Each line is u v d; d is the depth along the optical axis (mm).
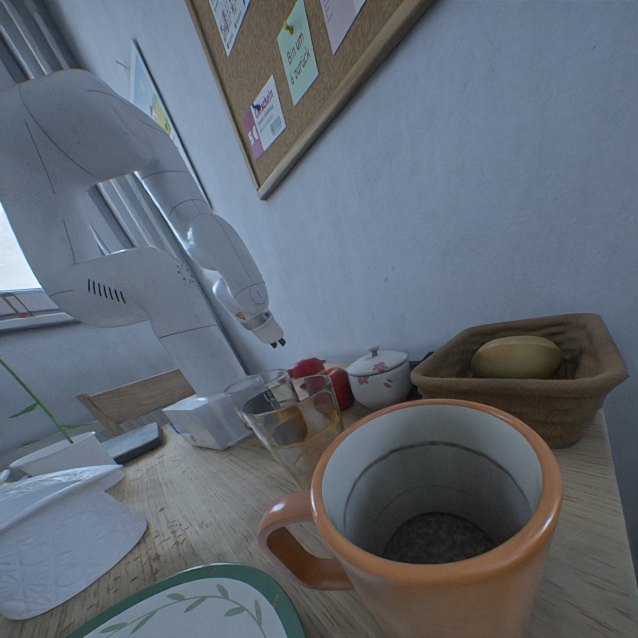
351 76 325
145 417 908
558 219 285
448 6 254
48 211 274
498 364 276
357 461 106
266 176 509
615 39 208
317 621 117
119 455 366
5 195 253
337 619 116
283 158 456
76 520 169
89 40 654
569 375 267
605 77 220
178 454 356
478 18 246
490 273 357
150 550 189
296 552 103
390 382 271
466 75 271
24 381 744
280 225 572
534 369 257
